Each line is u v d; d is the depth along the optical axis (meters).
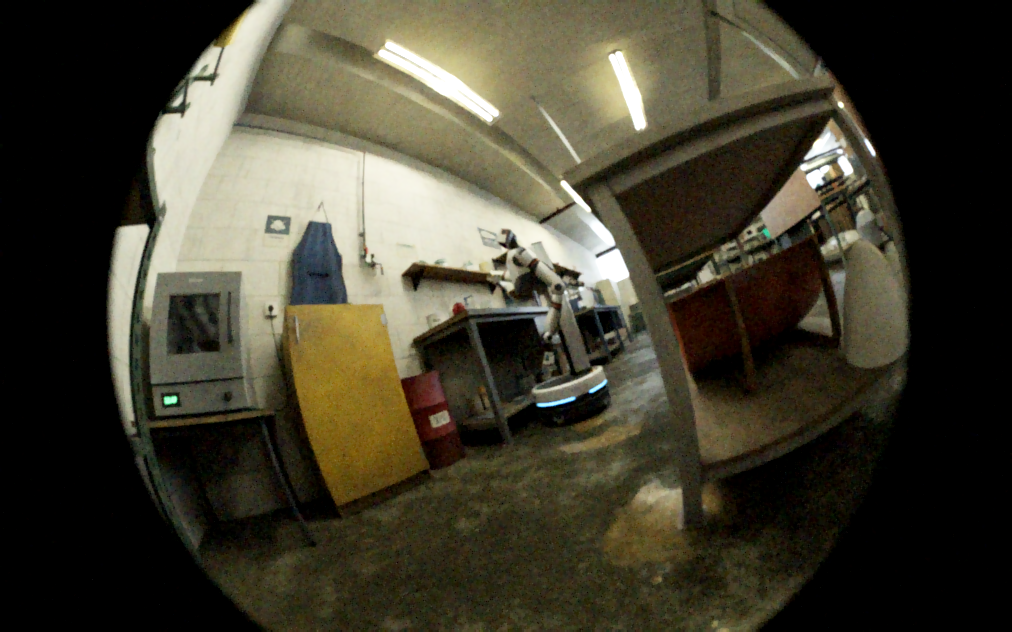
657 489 0.505
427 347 1.966
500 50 1.460
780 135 0.245
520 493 0.781
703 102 2.157
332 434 0.812
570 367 1.795
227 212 0.797
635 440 0.881
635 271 0.409
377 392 1.075
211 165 0.601
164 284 0.244
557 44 1.445
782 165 0.387
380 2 0.579
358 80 1.281
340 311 1.056
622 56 1.439
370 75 1.288
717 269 1.921
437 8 0.836
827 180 2.427
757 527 0.170
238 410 0.516
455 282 2.510
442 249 2.522
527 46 1.449
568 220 5.734
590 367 1.649
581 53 1.570
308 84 1.010
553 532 0.496
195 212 0.552
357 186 1.839
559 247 5.709
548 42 1.414
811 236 0.312
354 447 0.866
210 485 0.331
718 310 0.542
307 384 0.807
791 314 0.416
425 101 1.861
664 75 1.778
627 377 2.107
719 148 0.289
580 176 0.428
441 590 0.310
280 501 0.656
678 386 0.365
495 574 0.364
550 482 0.804
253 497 0.531
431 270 2.099
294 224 1.276
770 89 0.138
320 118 1.448
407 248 2.139
